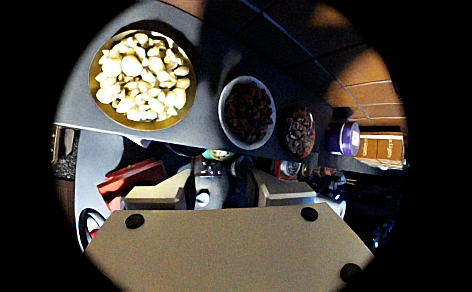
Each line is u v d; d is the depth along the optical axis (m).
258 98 0.180
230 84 0.169
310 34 0.156
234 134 0.185
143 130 0.127
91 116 0.114
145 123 0.131
